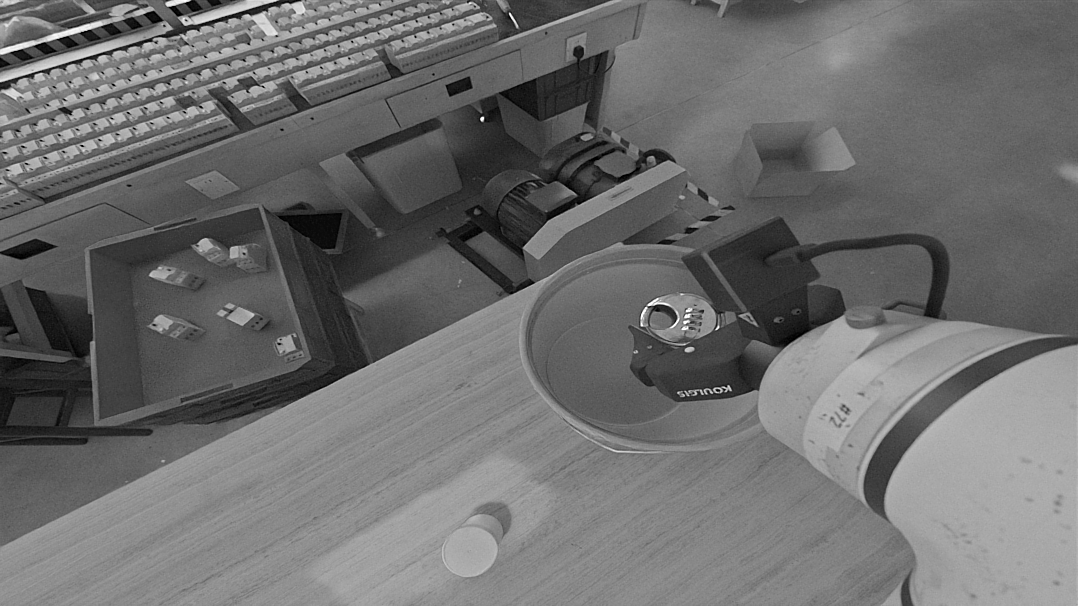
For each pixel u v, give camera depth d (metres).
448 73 1.122
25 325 1.383
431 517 0.575
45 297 1.608
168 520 0.578
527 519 0.572
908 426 0.108
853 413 0.122
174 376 0.835
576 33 1.256
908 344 0.124
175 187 1.011
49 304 1.593
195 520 0.577
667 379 0.217
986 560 0.092
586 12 1.193
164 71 1.002
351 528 0.570
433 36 1.047
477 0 1.232
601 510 0.576
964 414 0.099
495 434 0.625
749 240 0.160
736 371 0.204
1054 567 0.080
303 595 0.536
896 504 0.112
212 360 0.850
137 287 0.932
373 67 1.021
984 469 0.092
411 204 1.744
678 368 0.211
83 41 1.146
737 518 0.569
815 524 0.564
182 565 0.553
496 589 0.536
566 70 1.480
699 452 0.609
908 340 0.126
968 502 0.093
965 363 0.108
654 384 0.236
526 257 1.267
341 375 0.928
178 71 0.977
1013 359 0.103
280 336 0.872
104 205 0.957
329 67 0.990
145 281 0.939
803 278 0.164
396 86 1.073
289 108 1.002
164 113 0.944
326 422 0.636
